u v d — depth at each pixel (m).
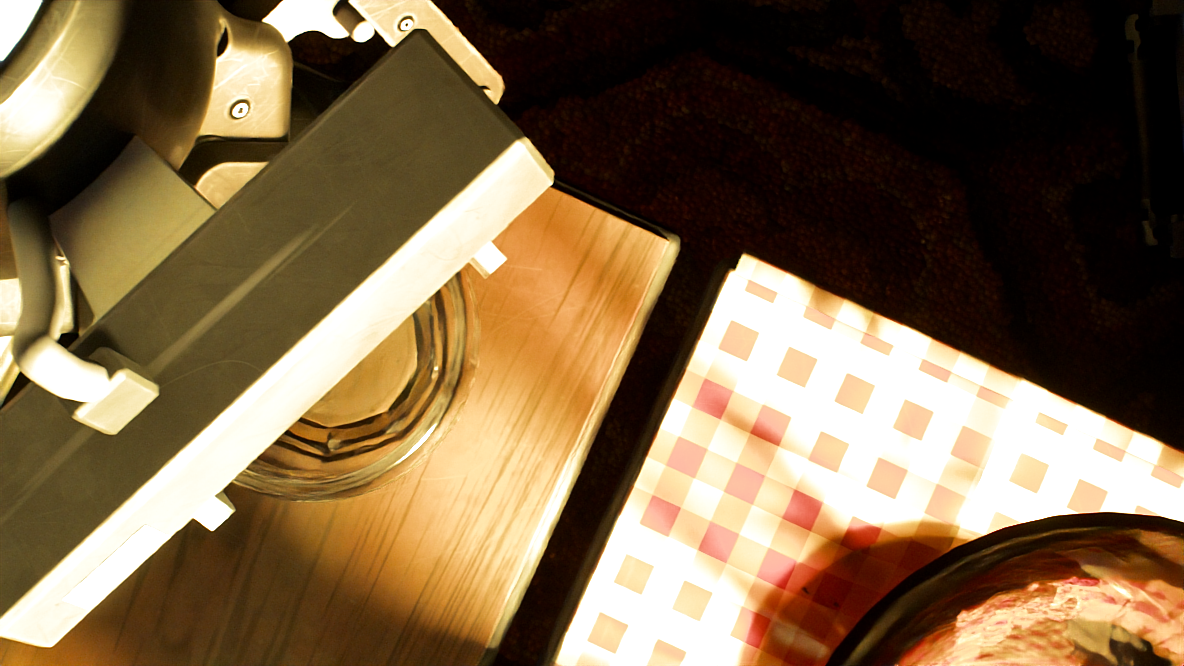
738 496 0.711
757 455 0.712
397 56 0.487
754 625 0.710
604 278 0.713
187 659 0.708
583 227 0.714
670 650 0.709
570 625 0.709
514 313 0.713
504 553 0.710
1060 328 1.455
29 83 0.489
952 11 1.462
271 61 0.555
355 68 1.459
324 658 0.709
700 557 0.710
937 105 1.460
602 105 1.459
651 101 1.459
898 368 0.713
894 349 0.713
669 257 0.716
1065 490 0.712
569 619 0.711
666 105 1.459
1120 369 1.454
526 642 1.446
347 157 0.485
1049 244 1.457
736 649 0.709
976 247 1.457
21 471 0.484
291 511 0.710
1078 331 1.455
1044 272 1.456
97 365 0.462
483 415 0.712
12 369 0.695
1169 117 1.460
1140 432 0.714
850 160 1.458
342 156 0.485
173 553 0.710
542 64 1.460
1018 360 1.454
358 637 0.709
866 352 0.713
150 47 0.511
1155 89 1.440
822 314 0.713
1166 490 0.712
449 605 0.709
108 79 0.502
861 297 1.455
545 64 1.460
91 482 0.482
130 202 0.503
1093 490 0.712
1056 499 0.711
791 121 1.459
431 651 0.709
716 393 0.712
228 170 0.554
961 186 1.458
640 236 0.714
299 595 0.709
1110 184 1.459
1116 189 1.458
